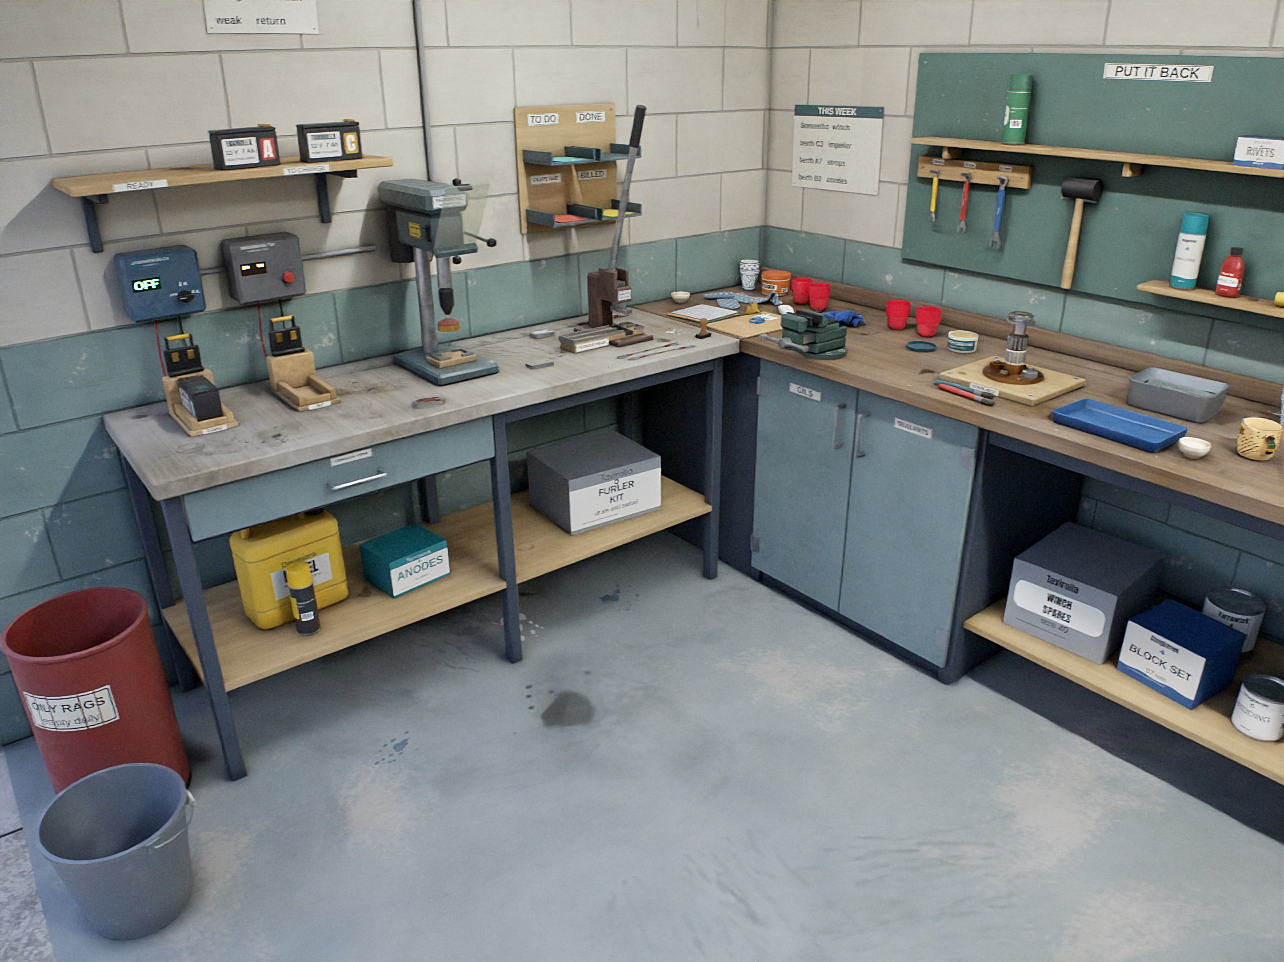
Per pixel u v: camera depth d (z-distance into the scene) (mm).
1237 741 2250
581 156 3064
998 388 2556
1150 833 2275
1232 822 2297
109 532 2615
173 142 2404
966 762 2533
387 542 2838
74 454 2494
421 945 2014
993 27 2843
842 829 2318
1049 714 2712
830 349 2904
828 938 2022
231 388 2691
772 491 3220
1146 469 2135
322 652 2534
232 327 2653
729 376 3269
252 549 2510
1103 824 2309
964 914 2071
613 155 3143
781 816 2363
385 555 2763
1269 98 2293
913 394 2608
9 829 2311
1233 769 2474
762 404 3146
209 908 2099
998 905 2091
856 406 2827
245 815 2371
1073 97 2689
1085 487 3016
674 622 3195
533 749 2607
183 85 2375
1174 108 2480
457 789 2463
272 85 2511
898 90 3171
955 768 2512
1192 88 2430
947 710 2740
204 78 2400
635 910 2100
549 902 2123
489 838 2304
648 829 2328
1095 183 2660
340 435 2336
